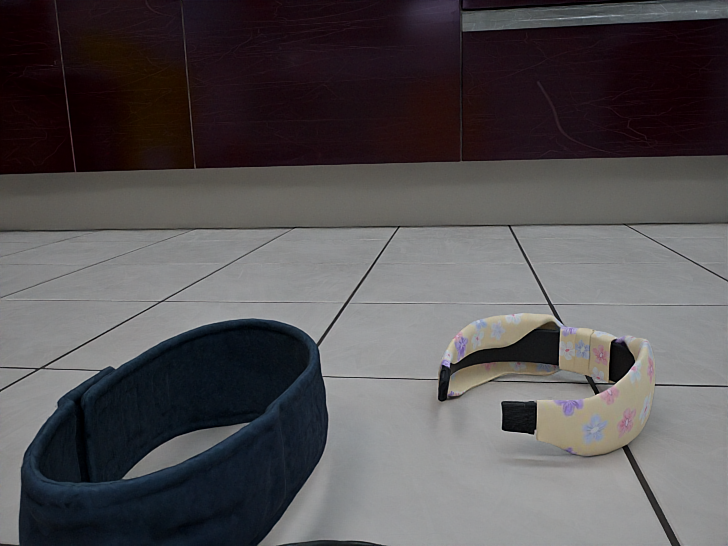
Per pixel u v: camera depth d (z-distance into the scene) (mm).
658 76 1245
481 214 1399
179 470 241
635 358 430
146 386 386
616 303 736
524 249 1100
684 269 900
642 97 1257
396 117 1338
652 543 305
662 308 708
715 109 1241
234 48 1359
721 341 591
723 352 562
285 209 1464
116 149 1448
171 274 984
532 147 1309
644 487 356
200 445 421
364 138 1358
